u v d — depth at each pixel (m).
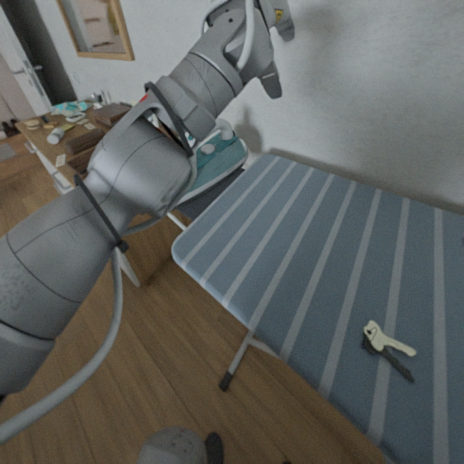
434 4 0.330
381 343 0.255
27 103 3.418
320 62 0.468
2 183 2.166
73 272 0.122
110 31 0.939
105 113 1.053
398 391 0.227
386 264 0.333
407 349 0.250
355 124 0.478
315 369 0.247
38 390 0.878
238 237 0.400
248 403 0.787
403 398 0.223
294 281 0.327
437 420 0.209
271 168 0.557
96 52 1.113
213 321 1.007
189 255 0.381
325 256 0.353
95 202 0.144
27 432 0.788
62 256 0.121
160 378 0.868
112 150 0.149
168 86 0.165
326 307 0.295
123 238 0.901
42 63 1.934
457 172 0.402
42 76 2.119
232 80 0.175
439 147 0.402
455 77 0.350
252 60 0.182
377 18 0.378
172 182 0.160
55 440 0.766
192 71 0.169
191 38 0.674
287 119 0.583
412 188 0.462
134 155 0.153
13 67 1.724
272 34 0.508
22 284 0.108
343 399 0.227
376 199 0.438
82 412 0.814
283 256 0.361
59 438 0.768
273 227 0.410
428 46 0.354
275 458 0.686
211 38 0.173
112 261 0.173
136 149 0.154
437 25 0.337
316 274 0.332
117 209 0.159
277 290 0.319
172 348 0.942
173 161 0.165
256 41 0.173
